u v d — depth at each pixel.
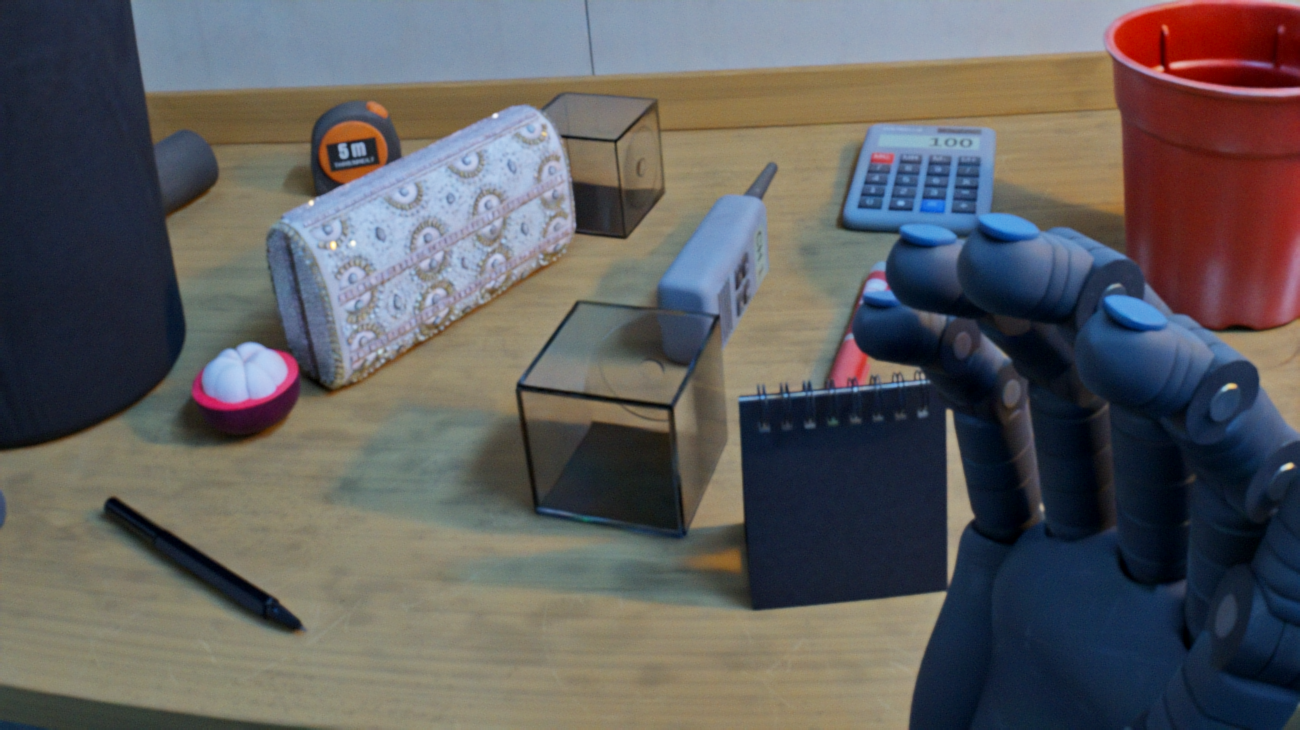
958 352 0.308
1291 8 0.693
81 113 0.589
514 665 0.454
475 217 0.706
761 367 0.655
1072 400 0.290
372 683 0.445
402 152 0.990
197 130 1.028
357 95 1.006
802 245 0.788
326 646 0.465
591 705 0.431
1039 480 0.314
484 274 0.718
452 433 0.613
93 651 0.458
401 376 0.667
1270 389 0.582
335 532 0.538
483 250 0.714
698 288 0.639
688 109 0.987
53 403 0.598
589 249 0.805
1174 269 0.645
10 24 0.546
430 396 0.647
